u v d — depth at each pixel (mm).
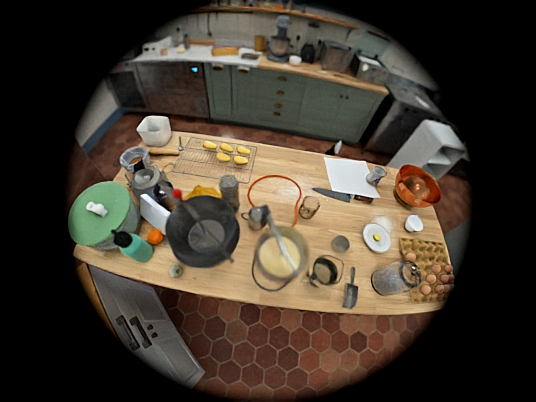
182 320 1260
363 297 661
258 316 1340
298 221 819
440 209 2155
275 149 1072
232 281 652
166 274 636
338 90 1962
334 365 1181
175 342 1047
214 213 660
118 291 843
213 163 960
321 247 762
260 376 1111
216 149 1021
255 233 766
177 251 511
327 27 1850
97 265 610
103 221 535
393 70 2105
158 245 691
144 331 752
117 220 556
